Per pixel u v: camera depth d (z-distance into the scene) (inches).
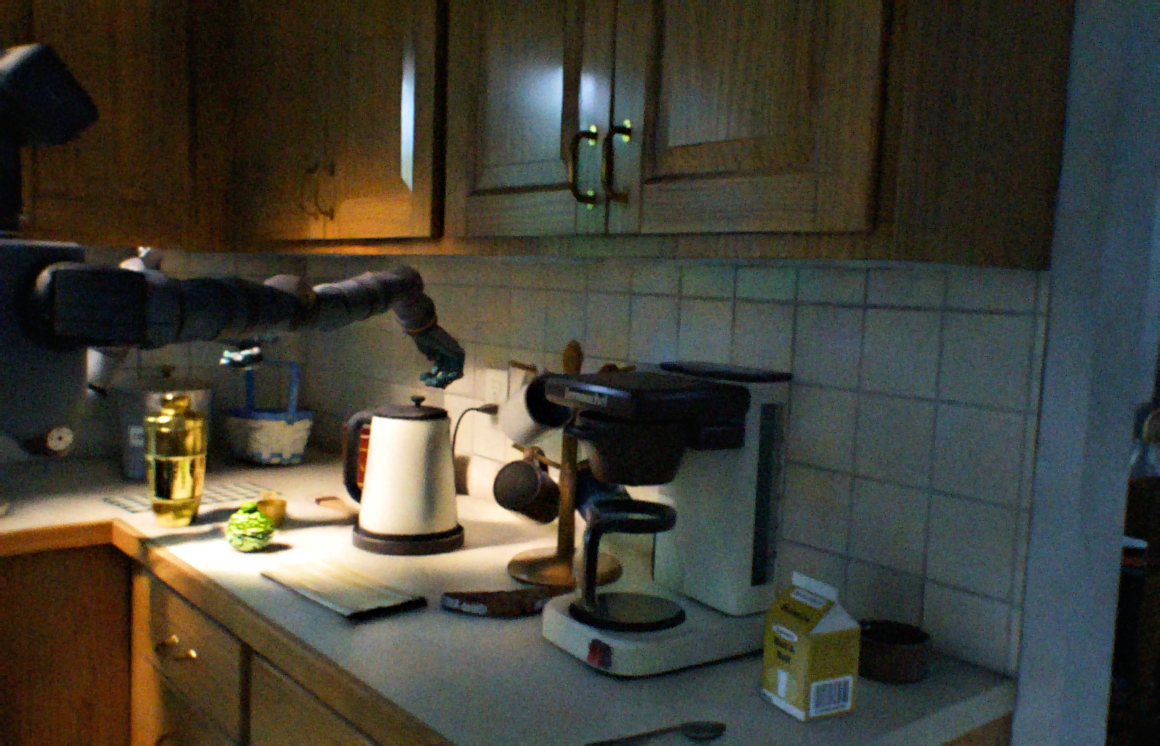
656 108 45.14
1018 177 41.81
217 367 96.30
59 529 66.13
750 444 46.80
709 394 44.47
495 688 42.57
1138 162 44.01
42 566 67.30
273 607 51.72
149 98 78.69
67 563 68.24
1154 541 82.42
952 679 45.75
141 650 66.76
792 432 55.25
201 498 74.98
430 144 58.99
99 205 76.94
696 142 43.00
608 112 47.07
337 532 67.06
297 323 52.95
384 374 89.62
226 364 59.53
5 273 43.56
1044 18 41.70
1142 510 83.19
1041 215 43.36
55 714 68.84
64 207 75.46
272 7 74.97
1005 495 46.16
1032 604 45.75
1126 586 89.12
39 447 57.32
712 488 48.45
